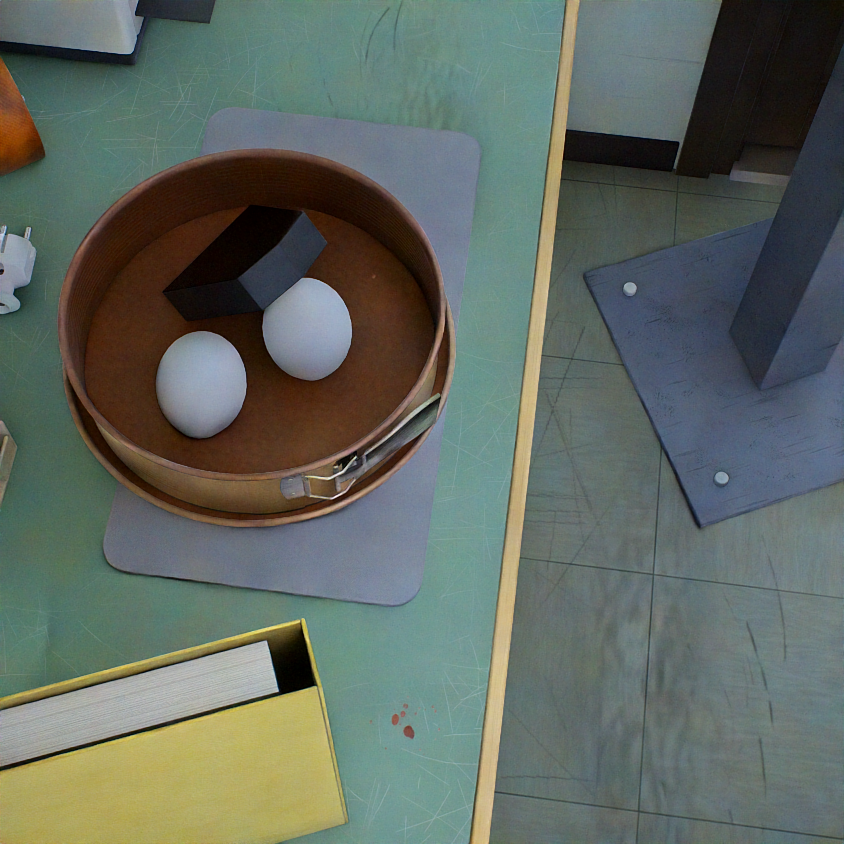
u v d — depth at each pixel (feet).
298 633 2.147
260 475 3.049
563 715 5.728
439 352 3.446
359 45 3.899
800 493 6.139
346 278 3.529
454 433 3.368
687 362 6.415
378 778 3.003
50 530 3.252
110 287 3.513
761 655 5.845
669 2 5.966
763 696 5.768
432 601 3.180
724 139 6.694
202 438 3.329
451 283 3.537
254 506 3.206
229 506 3.217
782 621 5.911
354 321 3.473
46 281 3.552
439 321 3.225
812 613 5.927
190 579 3.185
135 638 3.138
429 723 3.056
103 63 3.866
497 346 3.475
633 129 6.727
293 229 3.230
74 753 2.018
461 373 3.441
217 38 3.907
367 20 3.939
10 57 3.873
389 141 3.733
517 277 3.565
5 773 2.006
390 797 2.985
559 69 3.869
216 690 2.082
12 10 3.700
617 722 5.716
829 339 6.103
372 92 3.826
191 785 2.342
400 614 3.166
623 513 6.126
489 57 3.882
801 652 5.851
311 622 3.157
